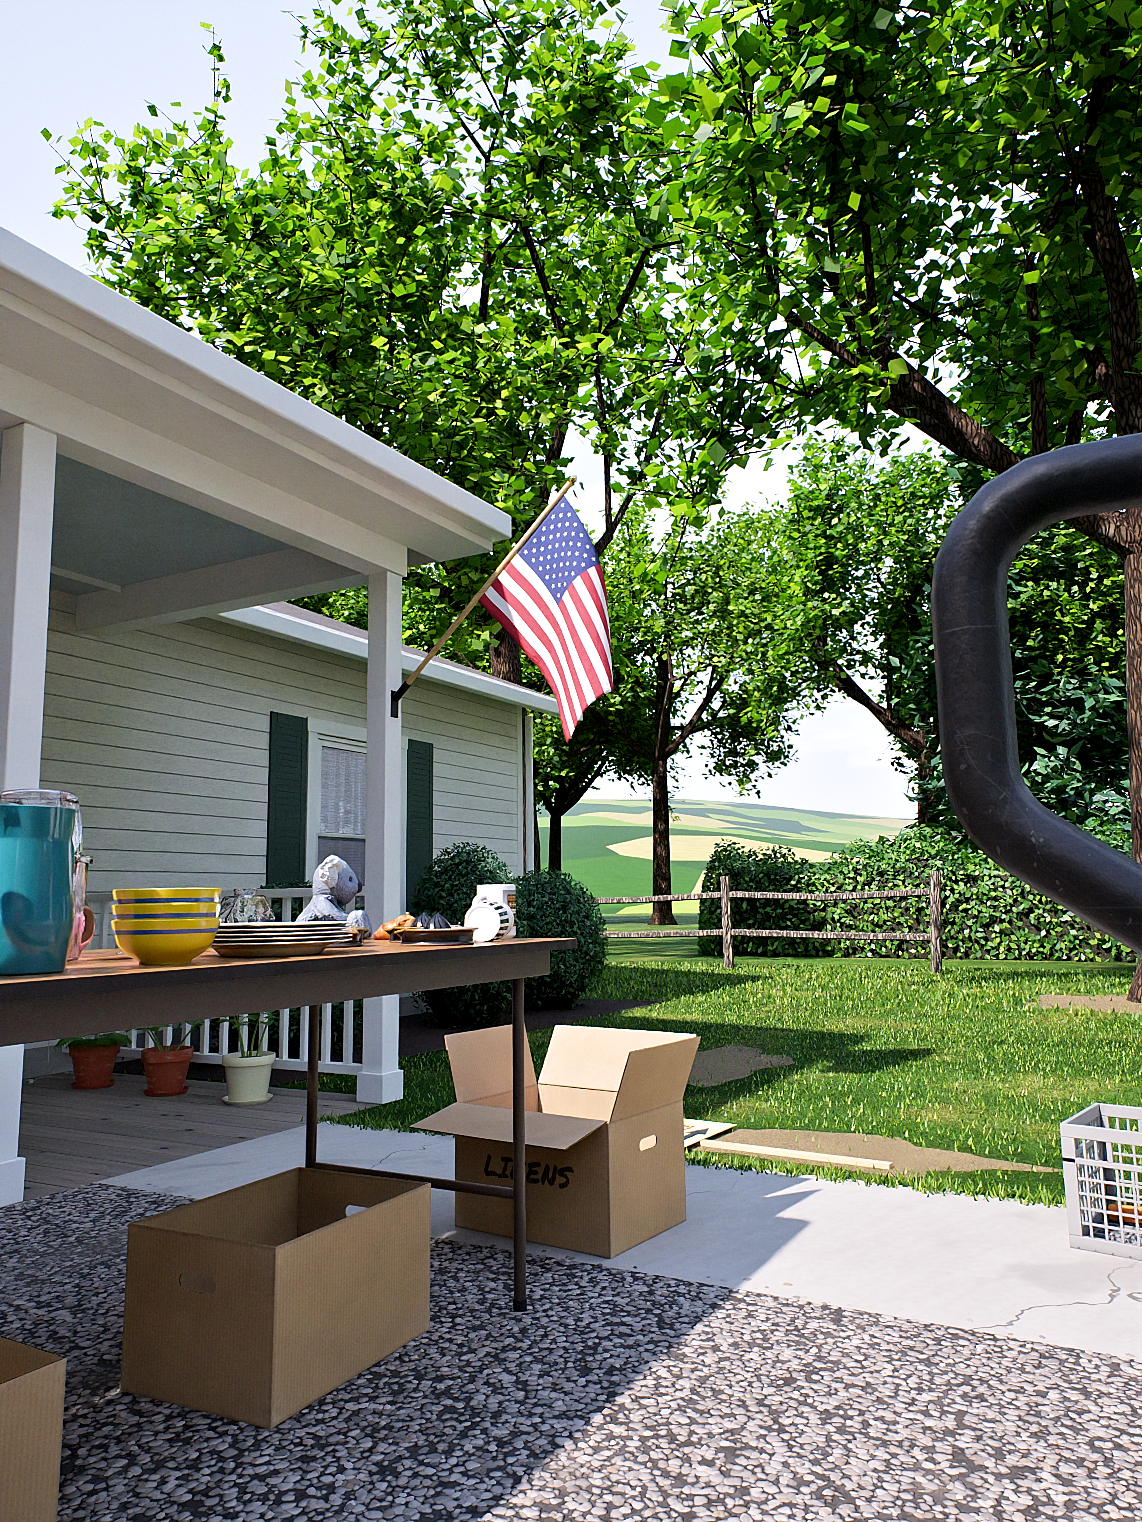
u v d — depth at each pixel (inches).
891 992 369.44
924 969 480.01
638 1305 87.12
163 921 59.28
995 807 10.14
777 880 620.86
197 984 58.71
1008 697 10.37
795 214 370.17
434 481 174.78
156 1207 118.07
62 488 171.13
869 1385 72.54
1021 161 333.82
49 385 132.75
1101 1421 67.31
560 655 172.12
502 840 366.79
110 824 232.10
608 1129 99.86
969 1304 86.66
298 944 66.83
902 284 469.80
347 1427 67.80
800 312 319.71
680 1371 74.95
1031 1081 189.74
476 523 186.71
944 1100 172.81
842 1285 91.07
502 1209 105.75
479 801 356.42
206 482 153.50
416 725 329.59
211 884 254.89
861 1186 121.99
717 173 270.33
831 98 327.84
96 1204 119.82
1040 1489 59.92
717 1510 58.08
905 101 321.95
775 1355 77.37
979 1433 66.07
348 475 162.67
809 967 495.46
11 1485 53.24
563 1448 64.75
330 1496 59.92
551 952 315.72
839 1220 109.28
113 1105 179.74
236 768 264.54
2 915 52.45
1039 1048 230.54
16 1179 121.17
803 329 341.19
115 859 232.50
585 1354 77.94
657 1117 106.96
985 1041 241.80
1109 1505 58.19
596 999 356.25
